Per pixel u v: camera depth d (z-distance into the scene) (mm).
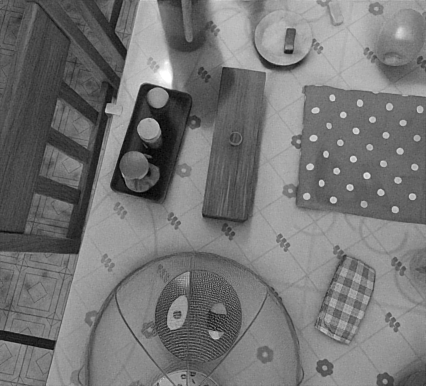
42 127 623
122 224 651
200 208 654
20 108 567
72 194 752
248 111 632
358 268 622
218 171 617
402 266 638
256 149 669
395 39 627
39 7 577
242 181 614
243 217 605
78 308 631
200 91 686
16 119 562
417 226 648
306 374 614
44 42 599
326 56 694
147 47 699
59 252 719
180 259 641
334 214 651
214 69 692
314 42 698
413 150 659
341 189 650
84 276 638
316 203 635
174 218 652
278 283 635
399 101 674
